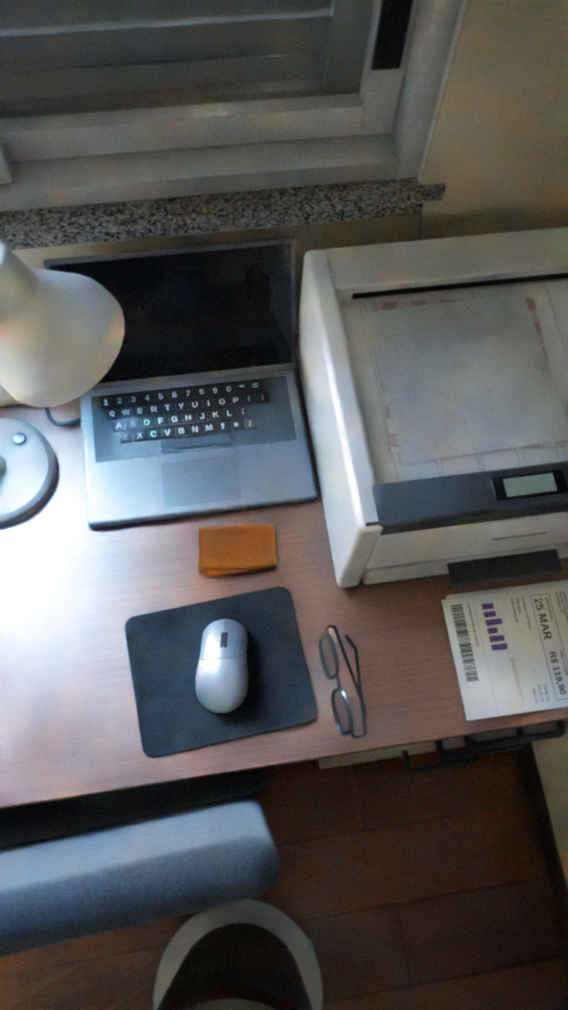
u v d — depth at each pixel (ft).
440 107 2.721
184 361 3.481
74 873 2.119
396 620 3.254
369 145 2.990
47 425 3.511
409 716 3.114
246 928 4.865
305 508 3.419
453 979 4.955
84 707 3.072
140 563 3.296
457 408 2.926
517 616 3.271
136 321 3.285
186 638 3.175
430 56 2.571
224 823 2.513
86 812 3.794
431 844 5.238
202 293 3.232
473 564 3.146
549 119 2.835
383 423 2.904
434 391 2.949
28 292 2.201
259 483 3.396
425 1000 4.906
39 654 3.139
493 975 4.972
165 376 3.530
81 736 3.032
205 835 2.319
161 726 3.046
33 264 3.126
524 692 3.157
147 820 3.128
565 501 2.718
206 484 3.382
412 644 3.220
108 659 3.144
